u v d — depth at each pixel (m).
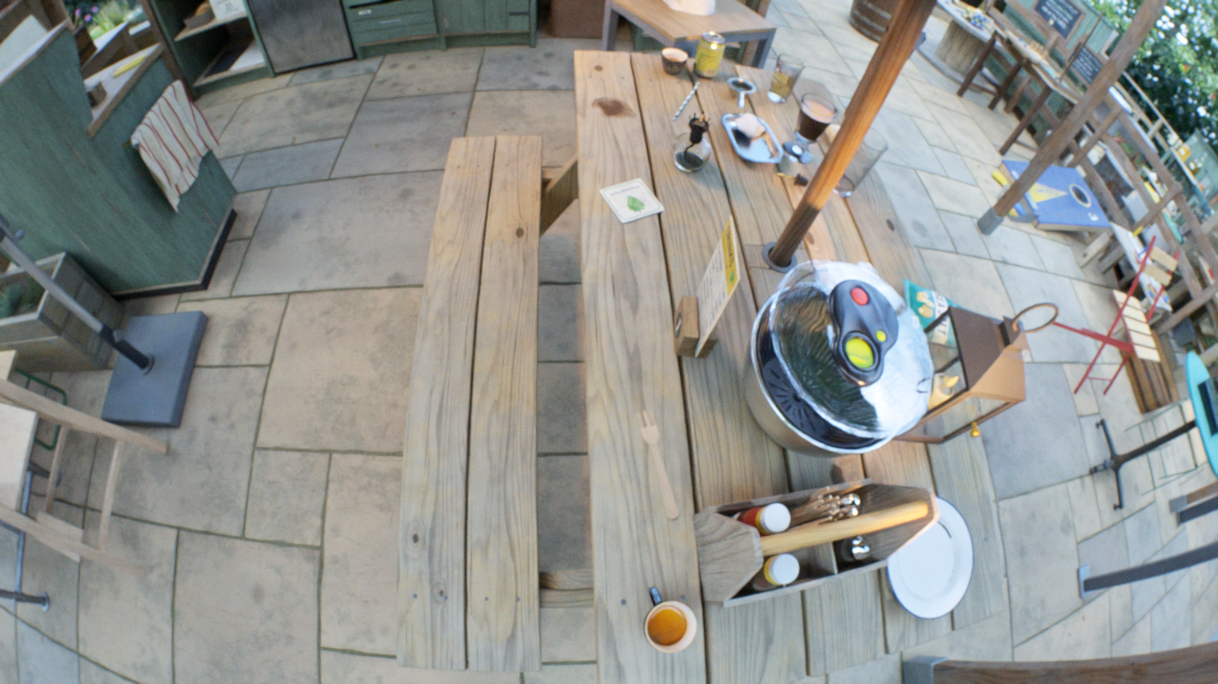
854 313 0.555
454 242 1.183
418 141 1.961
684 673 0.558
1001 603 0.596
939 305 0.787
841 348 0.532
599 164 0.914
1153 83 3.106
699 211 0.880
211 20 1.778
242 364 1.474
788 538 0.456
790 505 0.653
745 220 0.881
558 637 1.214
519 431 0.994
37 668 0.813
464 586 0.863
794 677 0.557
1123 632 1.153
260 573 1.195
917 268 0.880
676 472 0.673
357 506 1.317
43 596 0.949
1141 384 1.670
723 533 0.526
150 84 0.994
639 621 0.585
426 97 2.110
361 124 2.011
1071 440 1.568
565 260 1.721
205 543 1.205
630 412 0.705
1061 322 1.869
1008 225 2.133
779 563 0.467
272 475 1.326
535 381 1.042
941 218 2.048
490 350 1.065
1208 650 0.226
